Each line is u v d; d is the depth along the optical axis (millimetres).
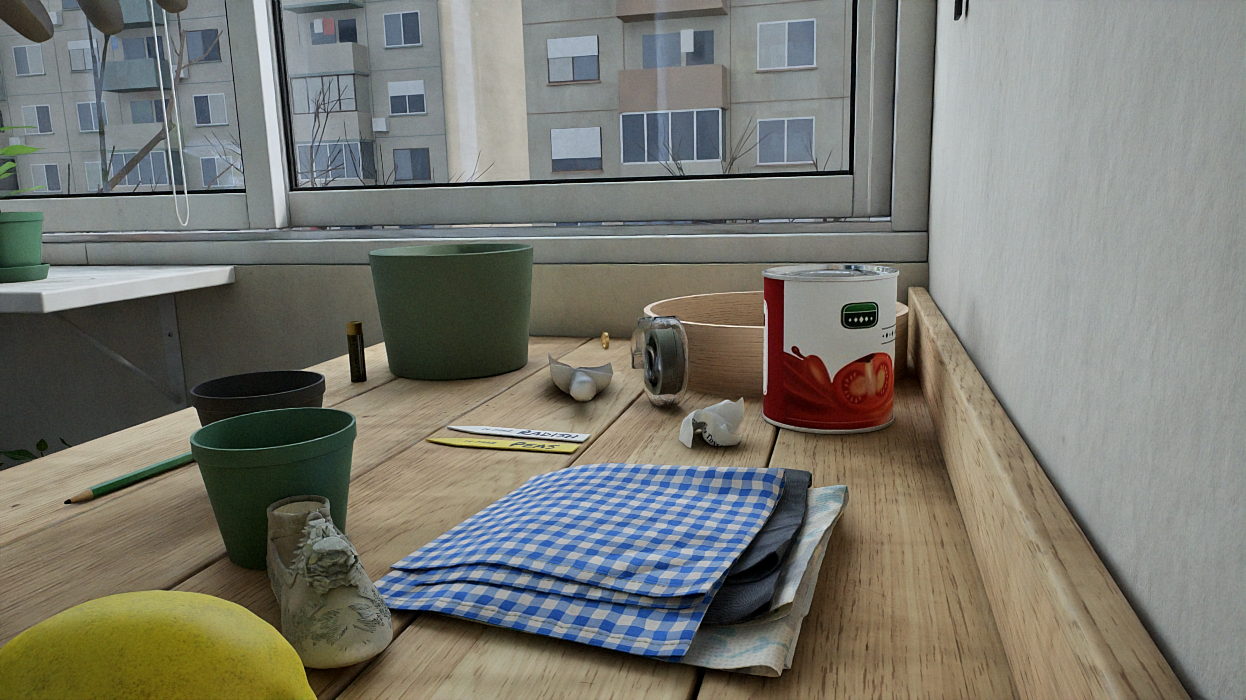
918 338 798
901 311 803
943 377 572
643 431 651
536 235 1123
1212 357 200
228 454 404
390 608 378
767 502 447
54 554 453
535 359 941
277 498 414
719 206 1082
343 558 341
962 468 465
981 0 596
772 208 1065
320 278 1172
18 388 1353
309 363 1202
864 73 1009
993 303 514
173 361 1259
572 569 383
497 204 1160
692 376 774
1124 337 265
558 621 354
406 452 614
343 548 343
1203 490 203
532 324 1102
